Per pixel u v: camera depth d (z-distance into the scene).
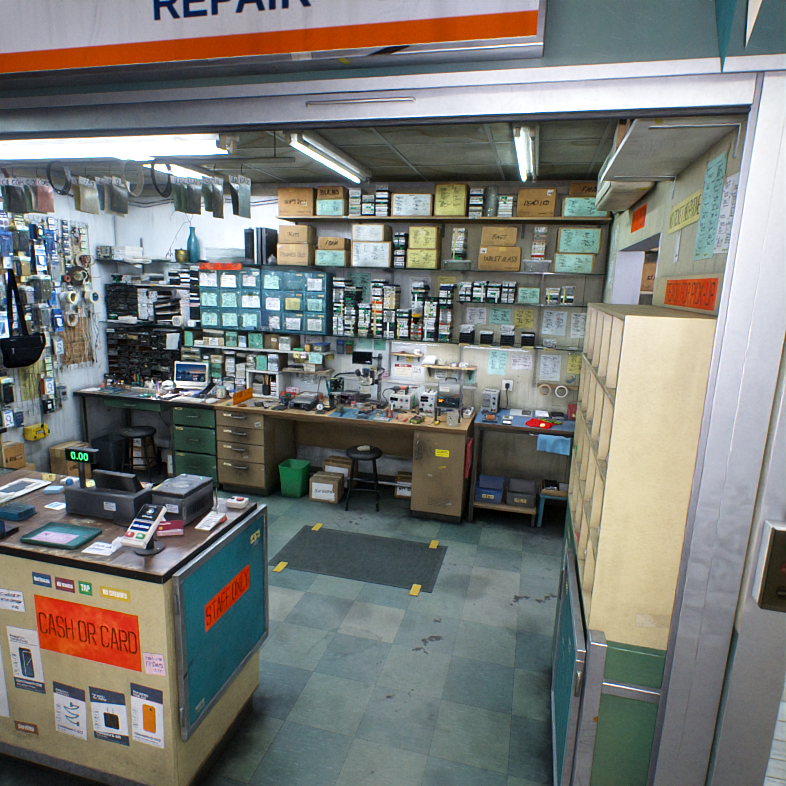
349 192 4.291
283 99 1.222
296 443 5.055
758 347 1.072
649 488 1.346
